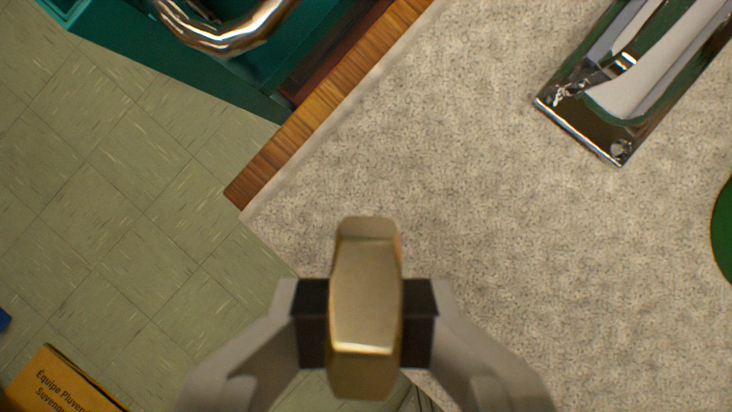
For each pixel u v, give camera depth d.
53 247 1.114
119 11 0.239
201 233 1.094
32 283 1.125
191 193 1.087
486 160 0.218
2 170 1.103
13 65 1.080
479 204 0.220
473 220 0.220
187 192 1.087
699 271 0.218
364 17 0.835
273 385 0.085
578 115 0.200
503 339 0.225
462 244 0.222
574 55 0.197
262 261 1.093
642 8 0.206
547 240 0.220
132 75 1.069
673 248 0.217
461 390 0.083
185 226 1.095
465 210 0.220
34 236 1.114
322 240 0.223
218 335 1.114
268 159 0.226
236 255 1.095
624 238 0.218
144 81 1.069
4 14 1.070
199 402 0.066
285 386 0.090
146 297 1.114
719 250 0.211
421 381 0.228
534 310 0.223
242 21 0.236
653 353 0.222
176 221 1.095
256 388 0.069
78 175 1.096
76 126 1.086
